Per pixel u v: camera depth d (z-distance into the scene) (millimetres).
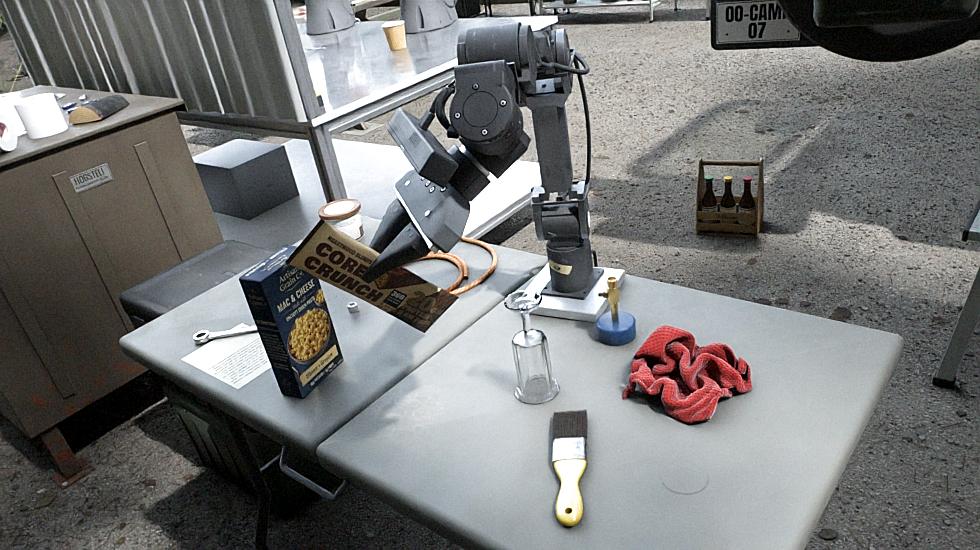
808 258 2659
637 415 951
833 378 954
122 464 2241
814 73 4569
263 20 2001
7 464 2335
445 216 685
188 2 2166
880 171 3197
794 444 864
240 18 2053
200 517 1985
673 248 2885
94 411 2522
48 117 2036
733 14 2724
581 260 1180
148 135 2162
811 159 3427
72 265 2074
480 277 1328
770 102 4224
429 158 643
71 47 2807
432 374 1103
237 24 2077
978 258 2486
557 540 795
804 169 3341
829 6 2135
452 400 1040
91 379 2183
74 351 2128
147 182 2188
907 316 2268
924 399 1944
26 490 2205
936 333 2175
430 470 922
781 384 960
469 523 836
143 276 2239
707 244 2870
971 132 3406
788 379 966
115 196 2125
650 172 3597
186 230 2316
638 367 994
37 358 2054
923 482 1709
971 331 1857
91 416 2498
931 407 1915
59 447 2167
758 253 2747
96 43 2657
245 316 1359
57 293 2058
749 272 2639
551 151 1083
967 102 3740
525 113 4805
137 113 2130
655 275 2725
